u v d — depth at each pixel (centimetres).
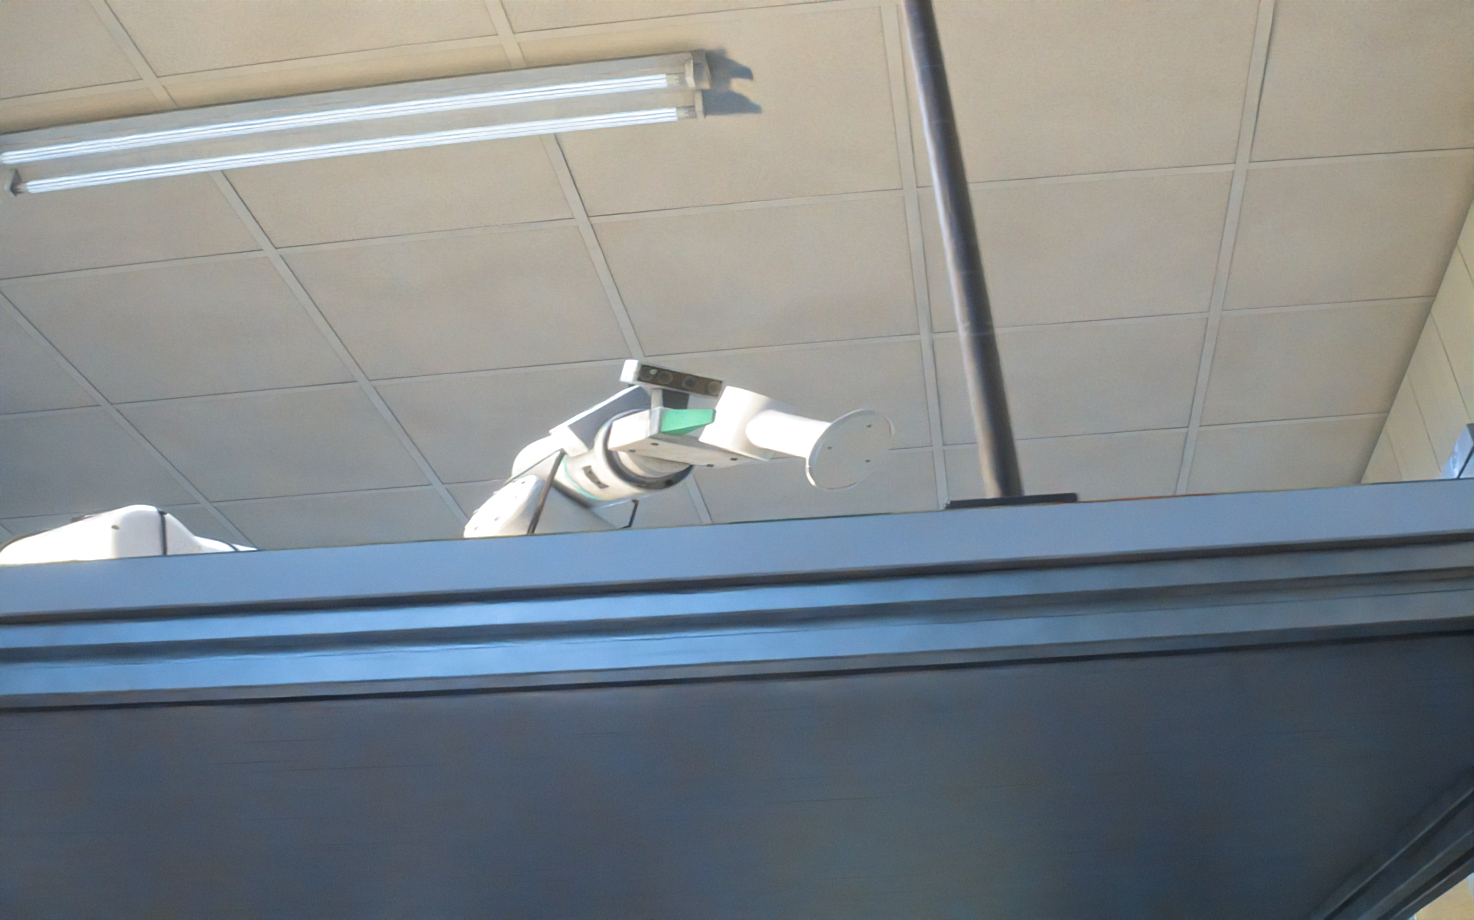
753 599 81.0
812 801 119.3
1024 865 141.2
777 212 339.9
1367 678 98.3
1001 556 80.0
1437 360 380.6
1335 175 331.2
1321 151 323.8
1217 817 128.4
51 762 107.0
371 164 320.6
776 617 81.3
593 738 104.0
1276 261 360.4
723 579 81.1
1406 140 320.5
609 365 394.7
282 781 111.6
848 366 398.3
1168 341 391.2
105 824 121.9
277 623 82.5
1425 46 294.1
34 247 341.1
